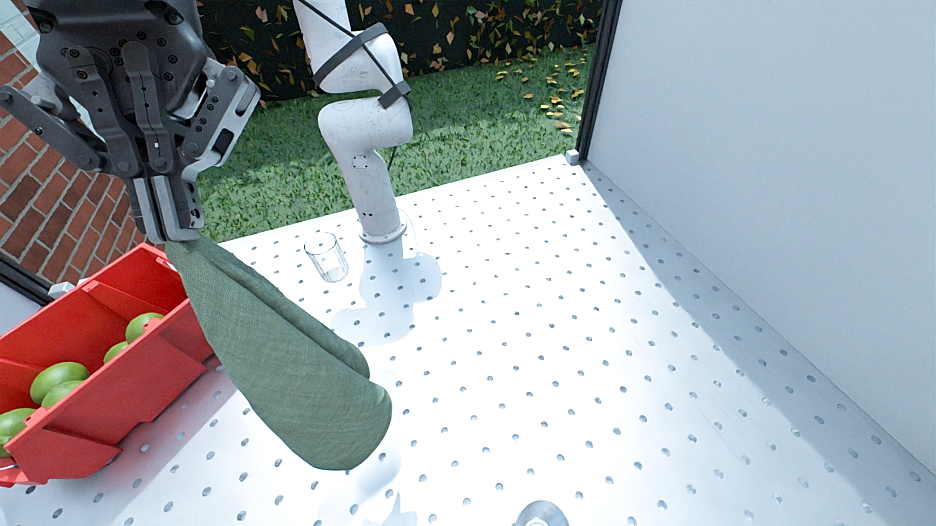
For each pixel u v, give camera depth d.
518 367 0.641
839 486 0.501
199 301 0.233
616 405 0.585
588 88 0.914
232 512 0.506
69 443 0.491
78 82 0.190
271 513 0.504
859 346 0.544
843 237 0.522
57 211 1.286
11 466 0.466
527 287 0.766
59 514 0.520
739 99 0.602
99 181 1.528
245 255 0.846
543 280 0.764
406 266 0.804
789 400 0.581
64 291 0.761
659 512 0.489
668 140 0.764
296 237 0.889
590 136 1.003
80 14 0.191
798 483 0.505
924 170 0.427
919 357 0.482
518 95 3.022
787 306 0.630
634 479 0.515
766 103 0.565
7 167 1.156
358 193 0.762
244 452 0.558
